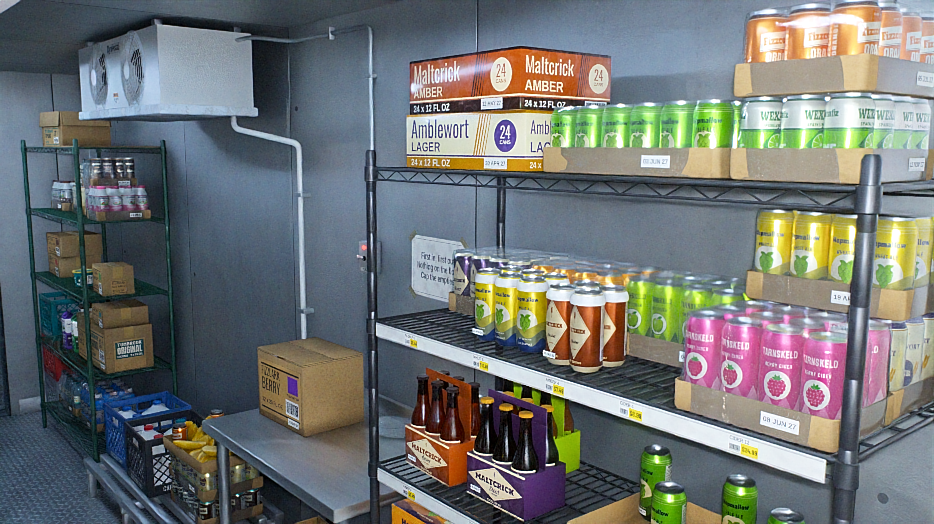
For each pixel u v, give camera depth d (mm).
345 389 2701
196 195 4087
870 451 1149
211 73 3075
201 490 3339
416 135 1891
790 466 1159
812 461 1132
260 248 3567
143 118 3576
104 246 5248
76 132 4584
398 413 2771
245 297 3739
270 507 3581
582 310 1513
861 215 1045
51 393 5389
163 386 4755
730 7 1700
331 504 2125
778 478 1714
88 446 4843
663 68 1843
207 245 4036
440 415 1974
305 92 3129
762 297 1414
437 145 1837
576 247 2102
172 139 4275
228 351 3952
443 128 1816
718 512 1838
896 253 1243
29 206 4938
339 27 2896
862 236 1047
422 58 2536
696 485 1878
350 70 2866
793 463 1155
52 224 5411
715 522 1674
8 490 4218
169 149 4322
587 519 1668
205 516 3356
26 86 5214
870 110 1112
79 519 3896
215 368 4103
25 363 5406
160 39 2938
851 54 1094
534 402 2038
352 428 2701
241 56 3143
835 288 1313
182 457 3443
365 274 2913
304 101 3142
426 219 2597
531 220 2223
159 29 2932
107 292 4221
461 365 2526
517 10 2190
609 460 2081
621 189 1970
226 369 3993
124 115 3267
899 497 1522
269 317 3561
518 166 1650
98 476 3924
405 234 2696
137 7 2749
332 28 2910
